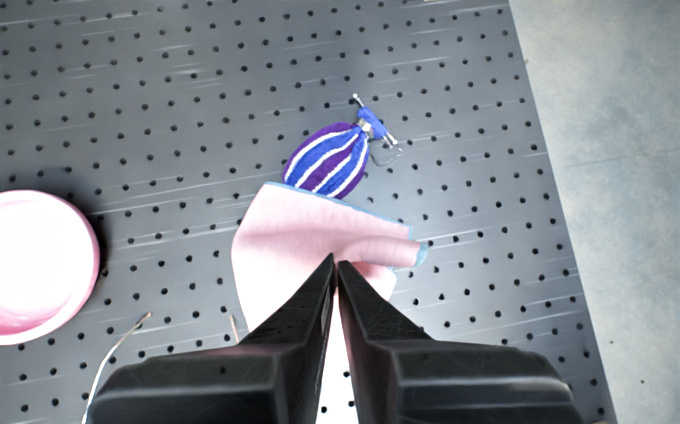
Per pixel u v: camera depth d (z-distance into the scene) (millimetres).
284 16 308
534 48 1251
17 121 282
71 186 277
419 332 73
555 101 1226
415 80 304
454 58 308
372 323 76
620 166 1204
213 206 280
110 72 291
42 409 254
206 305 269
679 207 1194
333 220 275
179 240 275
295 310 82
